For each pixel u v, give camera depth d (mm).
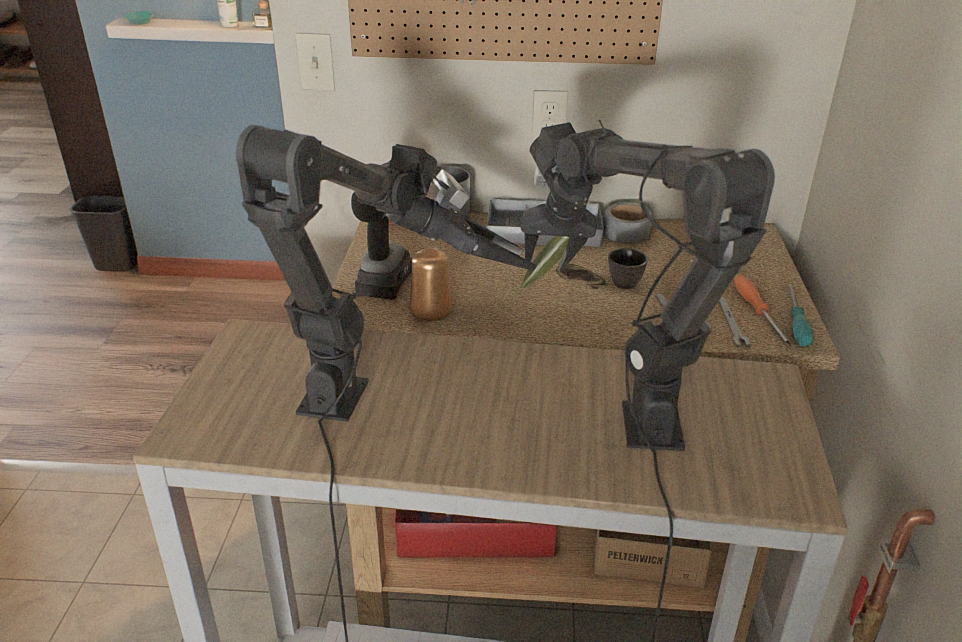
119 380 2857
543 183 1346
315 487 1166
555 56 1690
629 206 1833
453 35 1681
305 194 1023
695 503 1109
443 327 1516
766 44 1675
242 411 1256
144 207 3281
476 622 2069
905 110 1386
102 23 2911
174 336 3075
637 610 2103
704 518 1101
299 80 1774
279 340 1410
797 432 1229
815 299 1767
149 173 3201
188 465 1171
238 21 2875
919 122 1334
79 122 3277
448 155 1841
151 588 2148
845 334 1595
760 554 1747
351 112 1803
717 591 1881
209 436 1210
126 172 3205
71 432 2637
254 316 3189
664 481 1142
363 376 1330
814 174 1809
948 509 1194
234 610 2093
